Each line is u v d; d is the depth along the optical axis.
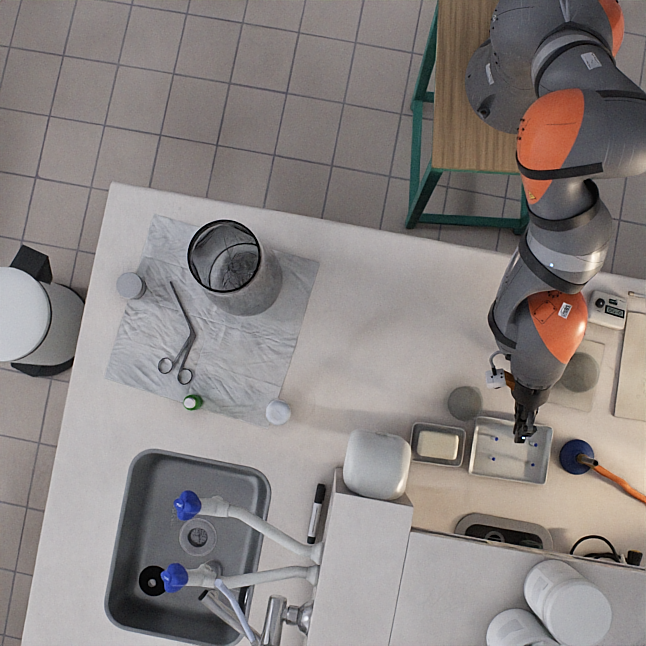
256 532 2.107
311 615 1.585
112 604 1.988
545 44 1.542
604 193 2.934
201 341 2.003
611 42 1.598
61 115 2.958
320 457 1.986
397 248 2.017
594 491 1.979
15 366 2.838
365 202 2.934
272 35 2.974
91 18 2.980
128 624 1.971
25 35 2.977
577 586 1.331
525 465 1.979
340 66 2.966
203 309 2.006
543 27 1.648
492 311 1.662
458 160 2.070
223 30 2.975
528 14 1.653
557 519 1.975
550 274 1.509
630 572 1.519
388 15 2.977
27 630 1.961
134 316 2.007
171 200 2.026
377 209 2.932
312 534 1.958
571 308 1.591
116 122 2.955
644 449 1.984
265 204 2.935
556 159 1.372
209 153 2.947
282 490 1.981
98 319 2.008
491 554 1.522
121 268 2.016
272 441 1.988
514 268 1.592
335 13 2.978
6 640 2.840
